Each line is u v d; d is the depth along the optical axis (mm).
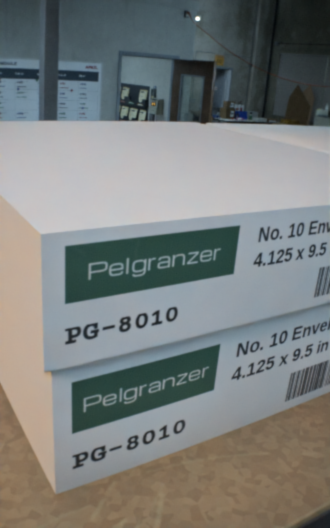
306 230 211
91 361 176
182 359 205
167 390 207
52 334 164
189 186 224
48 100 2856
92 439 195
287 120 11006
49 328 162
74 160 264
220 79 14168
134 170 249
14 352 221
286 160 320
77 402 184
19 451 216
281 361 242
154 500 197
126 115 9295
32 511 186
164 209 185
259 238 198
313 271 224
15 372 225
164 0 6939
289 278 216
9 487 196
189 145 347
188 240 180
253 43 13824
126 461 210
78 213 172
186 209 187
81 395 184
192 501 198
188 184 228
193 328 196
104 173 237
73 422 187
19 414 232
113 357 186
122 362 189
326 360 263
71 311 164
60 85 6632
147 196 201
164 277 180
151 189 213
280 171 280
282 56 13827
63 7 6281
